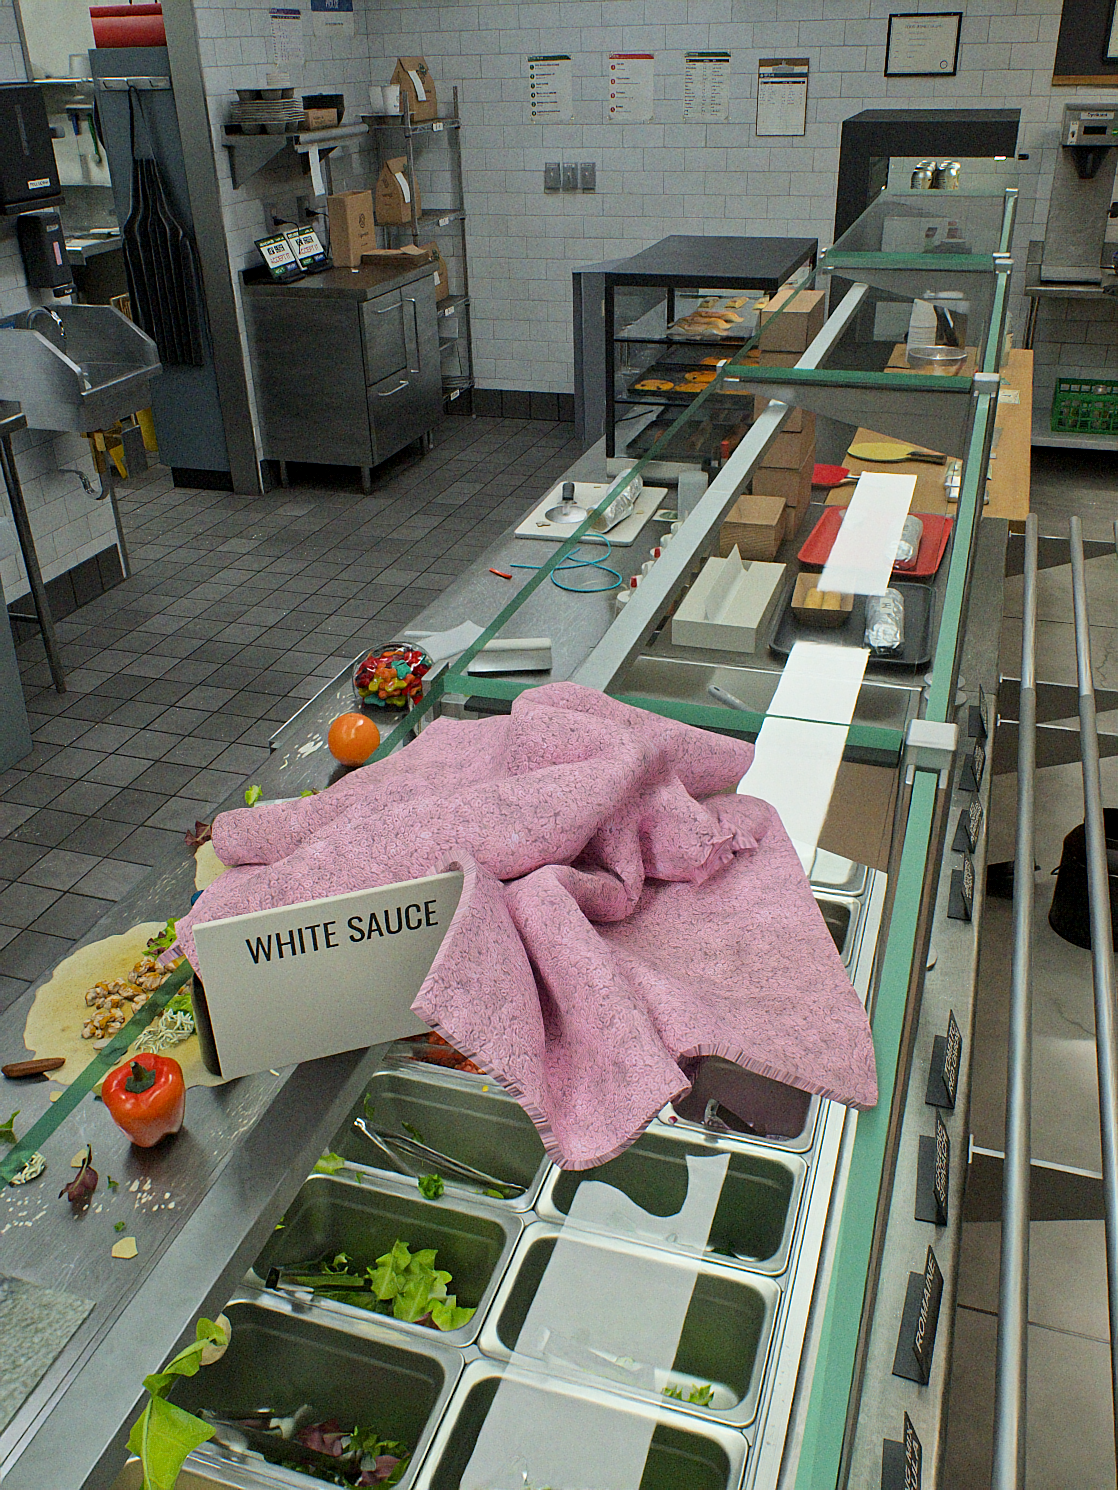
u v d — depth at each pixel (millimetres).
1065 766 3558
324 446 5717
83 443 4667
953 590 786
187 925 427
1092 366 5908
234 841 513
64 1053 1424
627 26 5851
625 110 6023
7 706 3644
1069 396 5584
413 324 5832
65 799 3543
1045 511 5405
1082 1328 2028
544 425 6789
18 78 4125
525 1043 373
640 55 5891
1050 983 2759
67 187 7104
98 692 4126
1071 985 2752
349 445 5674
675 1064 378
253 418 5730
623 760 451
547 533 2831
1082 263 5491
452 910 412
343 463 5727
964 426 1228
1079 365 5923
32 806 3519
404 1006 424
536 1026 384
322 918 397
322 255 5809
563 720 464
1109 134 5001
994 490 3052
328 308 5397
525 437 6596
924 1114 1314
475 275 6632
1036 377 6007
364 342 5425
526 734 465
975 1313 2057
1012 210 2555
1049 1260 2142
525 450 6390
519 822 428
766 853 513
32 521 4468
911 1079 1358
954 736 597
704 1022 399
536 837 428
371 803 469
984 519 2876
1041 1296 2081
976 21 5414
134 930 1621
